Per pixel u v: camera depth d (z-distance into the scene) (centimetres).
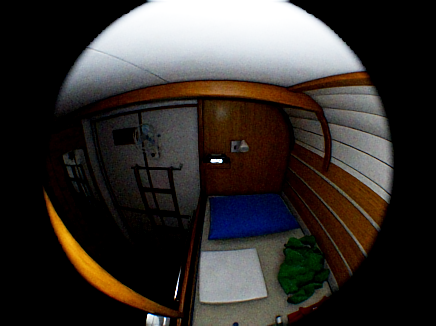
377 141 18.9
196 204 118.6
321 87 24.1
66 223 49.6
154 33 9.7
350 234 31.0
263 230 62.4
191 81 38.5
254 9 6.2
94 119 84.8
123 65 16.5
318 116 44.7
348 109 25.7
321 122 45.9
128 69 19.2
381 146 17.6
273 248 57.7
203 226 76.5
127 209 125.6
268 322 21.2
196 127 91.4
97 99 35.0
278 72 25.3
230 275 44.2
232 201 80.0
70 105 25.3
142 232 142.6
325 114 40.6
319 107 39.9
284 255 52.2
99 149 96.9
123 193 117.1
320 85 22.9
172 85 38.8
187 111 86.8
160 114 87.2
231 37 12.7
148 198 117.8
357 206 31.1
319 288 28.6
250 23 8.9
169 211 110.9
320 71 17.2
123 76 22.3
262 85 38.5
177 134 93.4
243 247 60.4
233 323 23.2
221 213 72.0
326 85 21.2
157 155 96.8
